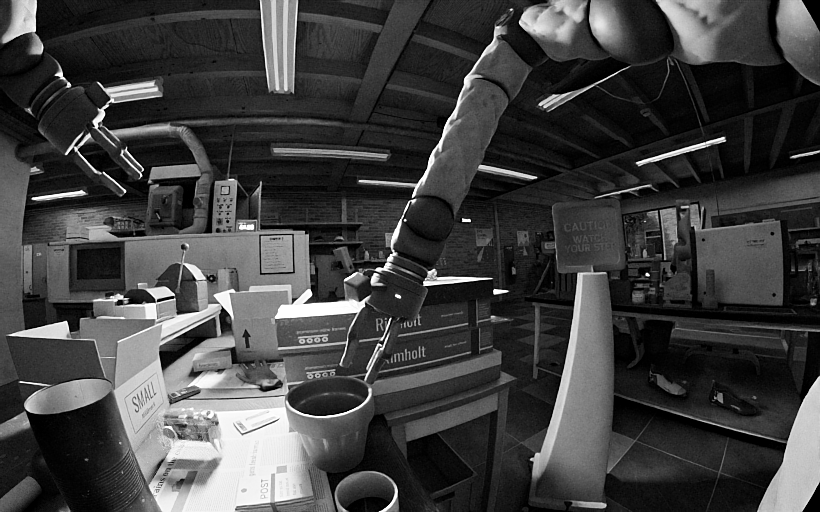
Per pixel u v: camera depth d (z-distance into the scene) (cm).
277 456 32.7
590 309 68.9
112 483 10.4
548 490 63.7
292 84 168.7
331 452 29.2
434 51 174.4
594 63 104.0
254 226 221.5
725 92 121.9
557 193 628.2
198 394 49.1
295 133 276.1
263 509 20.5
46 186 201.9
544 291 584.4
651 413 102.6
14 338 13.8
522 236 677.4
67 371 19.3
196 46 125.3
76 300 122.4
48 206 248.7
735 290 65.0
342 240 459.8
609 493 63.2
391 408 49.2
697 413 68.6
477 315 59.3
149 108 163.3
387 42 142.8
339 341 47.4
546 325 357.7
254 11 100.7
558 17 18.8
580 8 15.9
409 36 140.3
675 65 124.4
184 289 83.2
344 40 157.0
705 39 7.8
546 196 608.0
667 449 70.7
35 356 16.1
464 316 57.9
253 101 205.4
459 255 594.4
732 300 66.2
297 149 279.7
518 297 661.5
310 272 217.1
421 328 53.8
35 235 232.2
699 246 85.1
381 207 530.8
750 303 56.7
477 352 59.0
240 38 132.7
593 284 69.3
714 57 8.3
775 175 192.8
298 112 223.8
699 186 374.6
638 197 539.0
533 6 21.8
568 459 63.1
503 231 651.4
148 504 13.2
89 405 11.4
